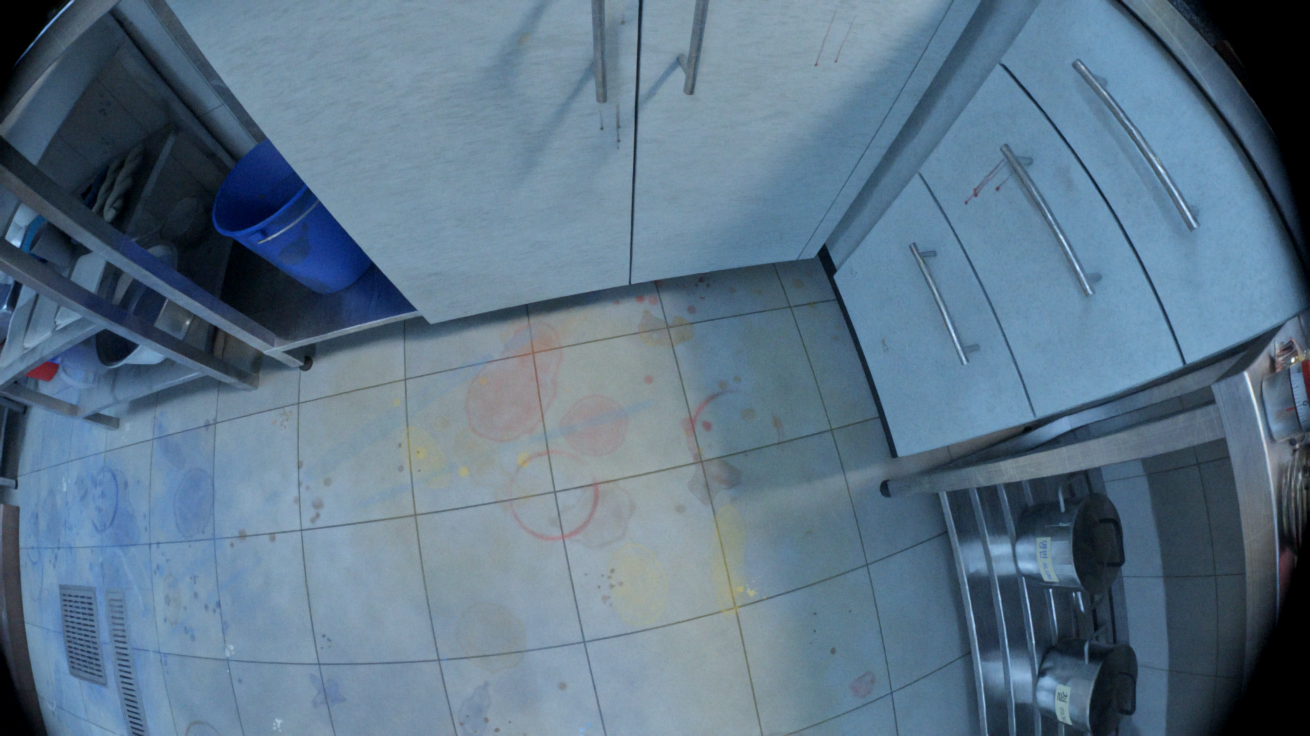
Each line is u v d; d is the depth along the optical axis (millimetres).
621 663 721
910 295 635
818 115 487
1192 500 442
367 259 795
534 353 908
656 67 394
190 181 796
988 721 520
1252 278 135
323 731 638
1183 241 200
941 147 481
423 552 775
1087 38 219
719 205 651
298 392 870
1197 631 374
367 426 849
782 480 832
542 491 819
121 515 741
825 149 553
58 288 343
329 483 808
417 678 695
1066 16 229
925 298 601
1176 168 185
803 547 791
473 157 461
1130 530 597
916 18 339
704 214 668
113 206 496
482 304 790
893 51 387
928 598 752
